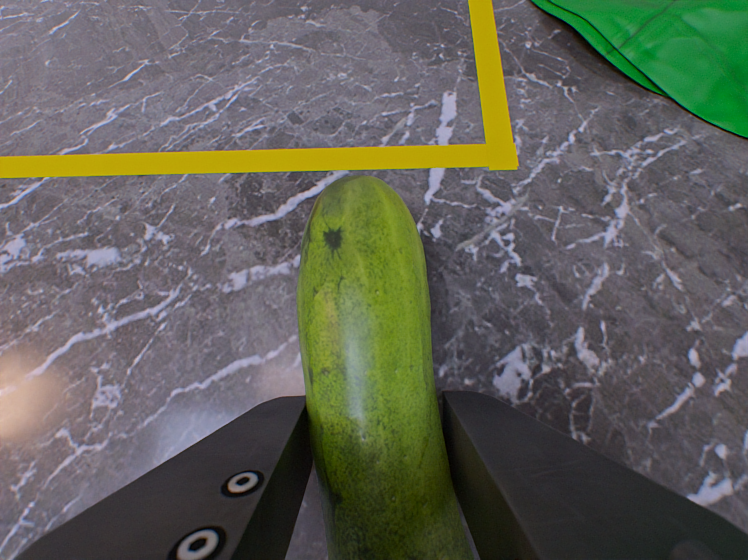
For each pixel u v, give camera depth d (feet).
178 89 0.585
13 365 0.450
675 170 0.494
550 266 0.458
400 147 0.527
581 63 0.563
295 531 0.377
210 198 0.515
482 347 0.429
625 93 0.540
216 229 0.498
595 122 0.526
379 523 0.262
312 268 0.326
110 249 0.496
